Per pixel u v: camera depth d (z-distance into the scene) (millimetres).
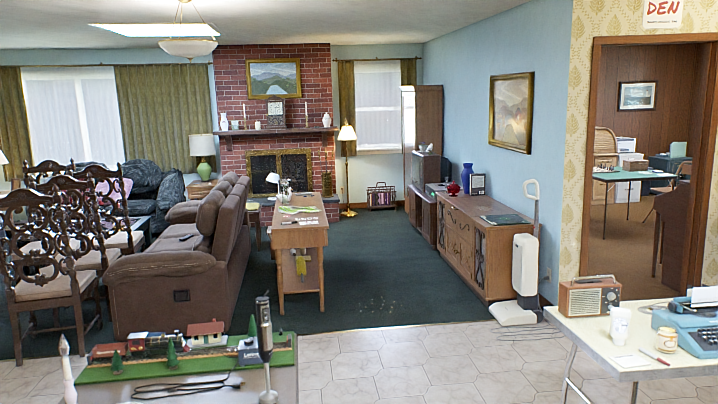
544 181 4283
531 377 3371
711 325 2159
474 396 3181
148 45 7168
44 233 3596
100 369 2187
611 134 8045
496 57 5152
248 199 7605
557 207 4092
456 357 3642
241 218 5300
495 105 5203
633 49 8362
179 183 7246
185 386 2057
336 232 6961
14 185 7301
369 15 4886
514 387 3265
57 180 4049
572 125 3906
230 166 7575
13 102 7427
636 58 8395
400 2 4220
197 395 1992
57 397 3333
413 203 6800
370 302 4625
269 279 5278
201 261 3895
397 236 6680
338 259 5837
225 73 7378
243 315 4441
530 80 4368
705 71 4015
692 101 8622
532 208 4528
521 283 4101
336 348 3818
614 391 3202
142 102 7613
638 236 6373
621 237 6351
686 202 4518
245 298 4808
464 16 5182
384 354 3711
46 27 5188
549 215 4229
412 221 6915
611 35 3807
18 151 7588
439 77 7182
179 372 2138
